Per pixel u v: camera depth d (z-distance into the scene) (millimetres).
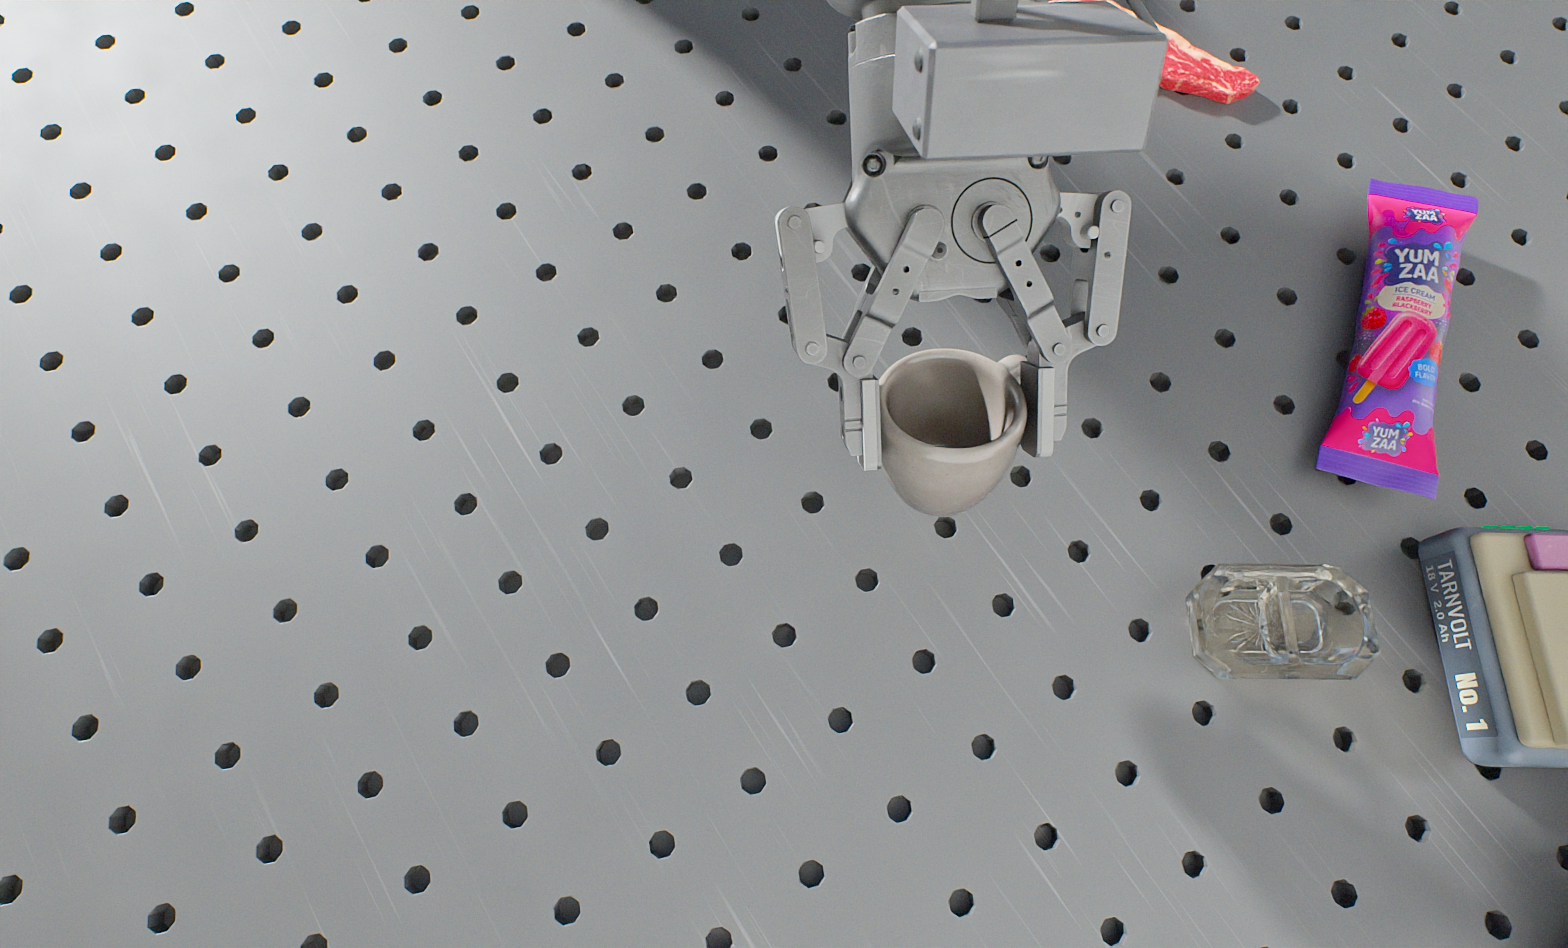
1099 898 421
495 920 410
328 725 436
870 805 431
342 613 454
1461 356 522
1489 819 438
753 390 501
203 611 452
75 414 484
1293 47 595
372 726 436
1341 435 485
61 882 410
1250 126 573
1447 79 590
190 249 520
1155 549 478
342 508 472
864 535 476
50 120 546
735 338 511
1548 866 432
